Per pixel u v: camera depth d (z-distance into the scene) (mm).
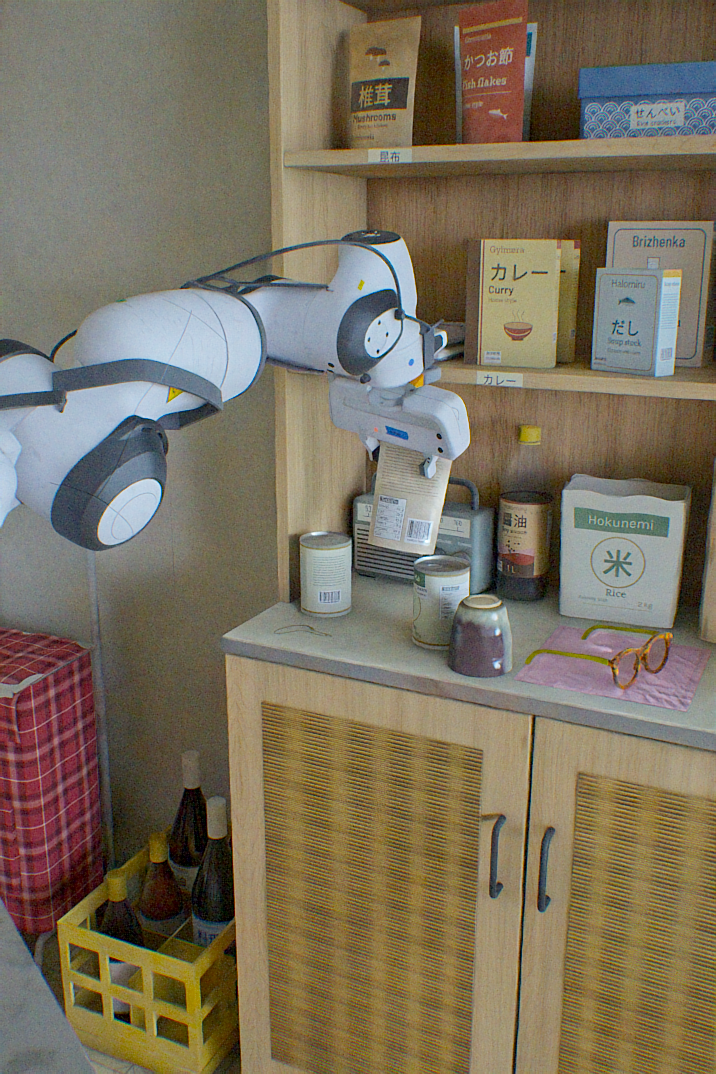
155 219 1824
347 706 1376
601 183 1465
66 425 832
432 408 1236
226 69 1692
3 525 2176
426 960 1417
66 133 1864
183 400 906
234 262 1773
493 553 1603
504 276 1349
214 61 1698
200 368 895
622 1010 1297
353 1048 1517
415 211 1597
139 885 1983
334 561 1483
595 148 1209
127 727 2157
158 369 853
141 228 1841
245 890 1540
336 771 1407
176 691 2071
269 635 1433
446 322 1531
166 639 2049
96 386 844
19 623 2226
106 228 1875
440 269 1602
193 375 885
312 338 1122
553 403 1574
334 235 1547
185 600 2003
